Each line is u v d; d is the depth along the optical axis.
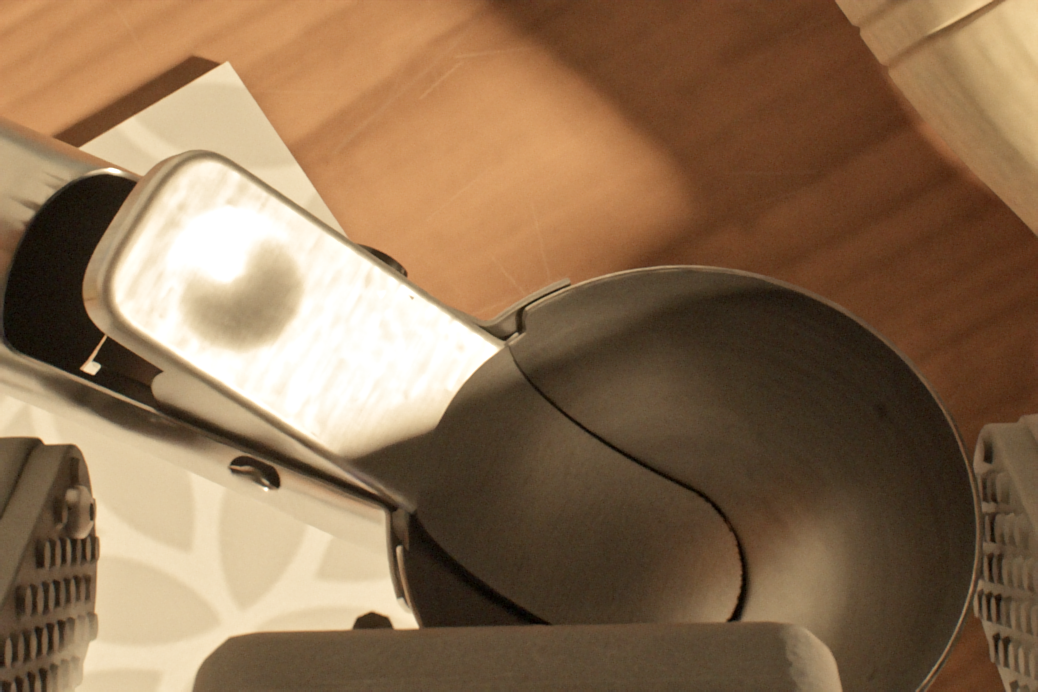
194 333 0.213
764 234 0.367
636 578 0.241
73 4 0.374
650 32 0.373
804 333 0.235
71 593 0.220
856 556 0.236
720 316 0.237
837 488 0.239
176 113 0.368
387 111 0.371
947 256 0.367
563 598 0.238
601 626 0.124
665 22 0.373
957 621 0.216
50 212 0.253
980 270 0.366
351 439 0.220
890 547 0.233
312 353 0.219
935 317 0.365
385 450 0.221
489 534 0.235
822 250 0.367
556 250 0.367
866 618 0.232
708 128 0.370
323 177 0.369
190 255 0.215
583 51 0.372
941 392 0.363
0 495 0.215
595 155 0.370
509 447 0.237
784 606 0.239
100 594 0.355
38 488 0.217
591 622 0.238
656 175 0.369
